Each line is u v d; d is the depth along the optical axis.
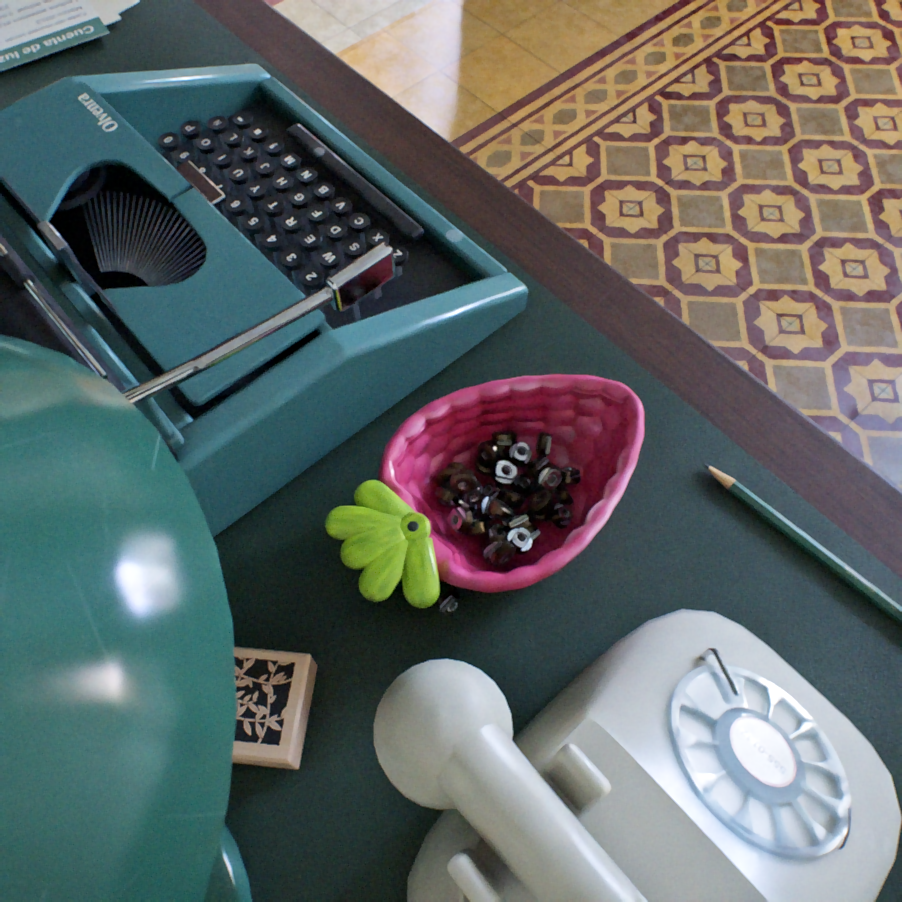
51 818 0.107
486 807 0.273
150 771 0.117
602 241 1.564
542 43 1.865
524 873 0.266
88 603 0.118
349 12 1.937
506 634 0.419
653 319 0.518
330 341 0.409
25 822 0.105
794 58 1.823
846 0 1.925
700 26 1.886
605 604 0.426
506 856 0.270
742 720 0.335
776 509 0.451
